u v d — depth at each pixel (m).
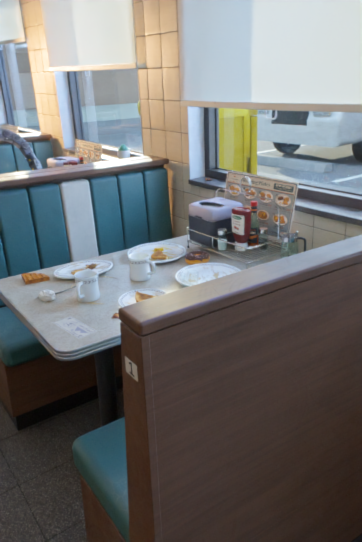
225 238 2.186
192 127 2.656
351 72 1.774
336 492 1.524
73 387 2.406
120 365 2.524
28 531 1.850
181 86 2.582
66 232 2.596
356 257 1.274
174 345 1.023
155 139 2.938
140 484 1.140
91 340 1.534
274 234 2.150
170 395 1.054
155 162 2.761
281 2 1.958
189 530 1.199
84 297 1.784
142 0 2.738
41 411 2.388
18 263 2.480
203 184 2.622
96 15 3.128
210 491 1.206
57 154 4.247
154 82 2.815
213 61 2.341
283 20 1.967
